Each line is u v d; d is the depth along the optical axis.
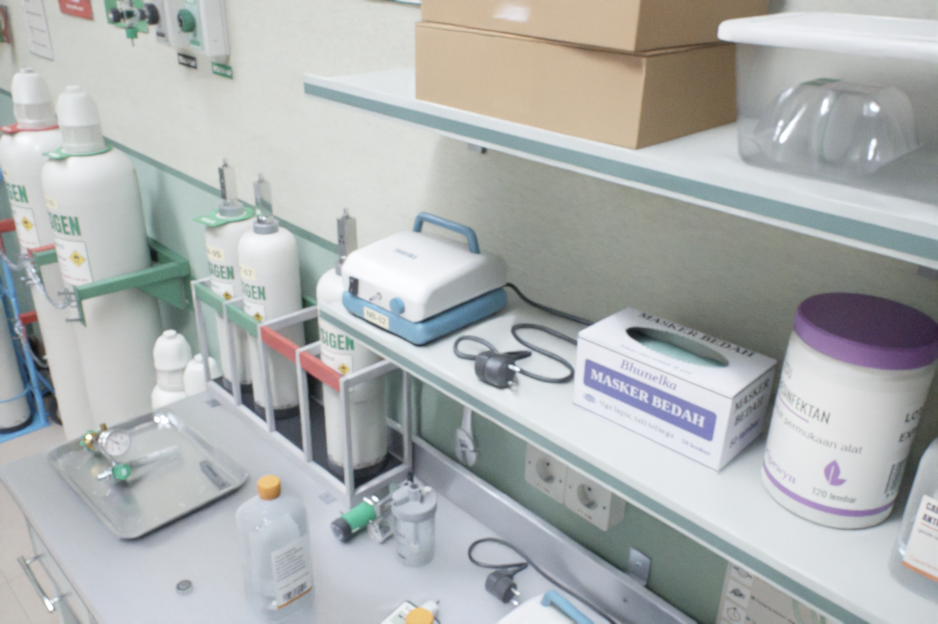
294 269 1.544
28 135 2.148
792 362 0.733
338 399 1.406
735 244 0.927
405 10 1.225
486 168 1.193
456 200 1.264
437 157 1.268
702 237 0.957
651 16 0.683
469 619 1.224
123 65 2.063
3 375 3.006
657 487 0.800
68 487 1.491
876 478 0.720
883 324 0.706
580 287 1.123
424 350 1.050
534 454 1.239
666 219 0.987
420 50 0.885
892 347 0.667
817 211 0.586
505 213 1.191
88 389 2.206
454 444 1.384
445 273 1.048
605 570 1.214
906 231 0.546
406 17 1.228
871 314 0.724
